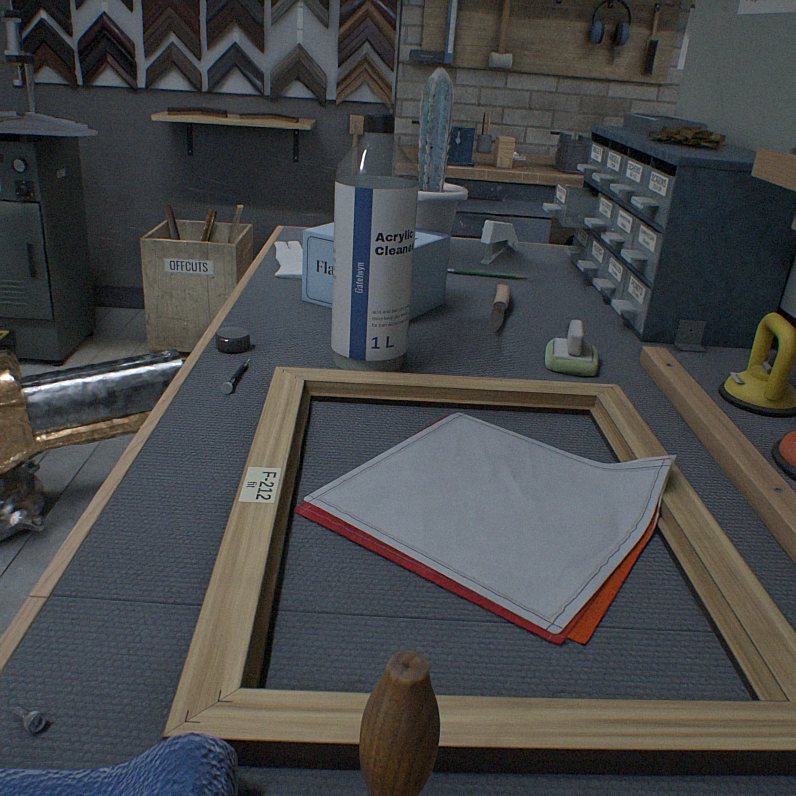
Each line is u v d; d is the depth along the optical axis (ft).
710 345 3.231
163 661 1.389
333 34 10.202
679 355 3.104
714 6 3.968
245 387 2.524
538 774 1.219
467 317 3.364
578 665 1.452
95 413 6.443
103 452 7.793
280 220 11.348
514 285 3.899
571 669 1.441
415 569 1.681
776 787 1.217
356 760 1.192
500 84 10.506
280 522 1.786
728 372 2.964
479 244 4.707
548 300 3.694
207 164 10.994
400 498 1.935
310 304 3.381
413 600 1.597
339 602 1.575
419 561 1.703
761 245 3.041
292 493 1.906
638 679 1.427
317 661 1.418
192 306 9.918
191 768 1.030
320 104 10.633
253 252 11.561
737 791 1.207
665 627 1.568
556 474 2.102
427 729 0.731
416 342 3.028
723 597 1.571
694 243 3.040
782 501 1.933
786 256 3.059
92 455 7.721
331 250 3.241
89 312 10.507
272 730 1.187
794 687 1.341
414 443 2.213
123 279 11.751
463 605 1.593
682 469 2.206
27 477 6.809
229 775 1.071
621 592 1.666
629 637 1.534
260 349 2.845
